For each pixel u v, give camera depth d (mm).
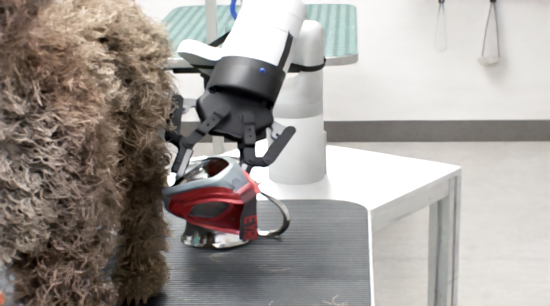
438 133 4573
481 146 4512
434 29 4421
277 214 1609
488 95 4508
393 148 4511
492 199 3877
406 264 3322
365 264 1419
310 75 1874
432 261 2087
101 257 968
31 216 893
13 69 848
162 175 1261
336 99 4552
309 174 1947
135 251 1319
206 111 1239
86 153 911
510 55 4441
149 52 1193
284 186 1941
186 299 1325
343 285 1356
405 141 4595
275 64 1249
